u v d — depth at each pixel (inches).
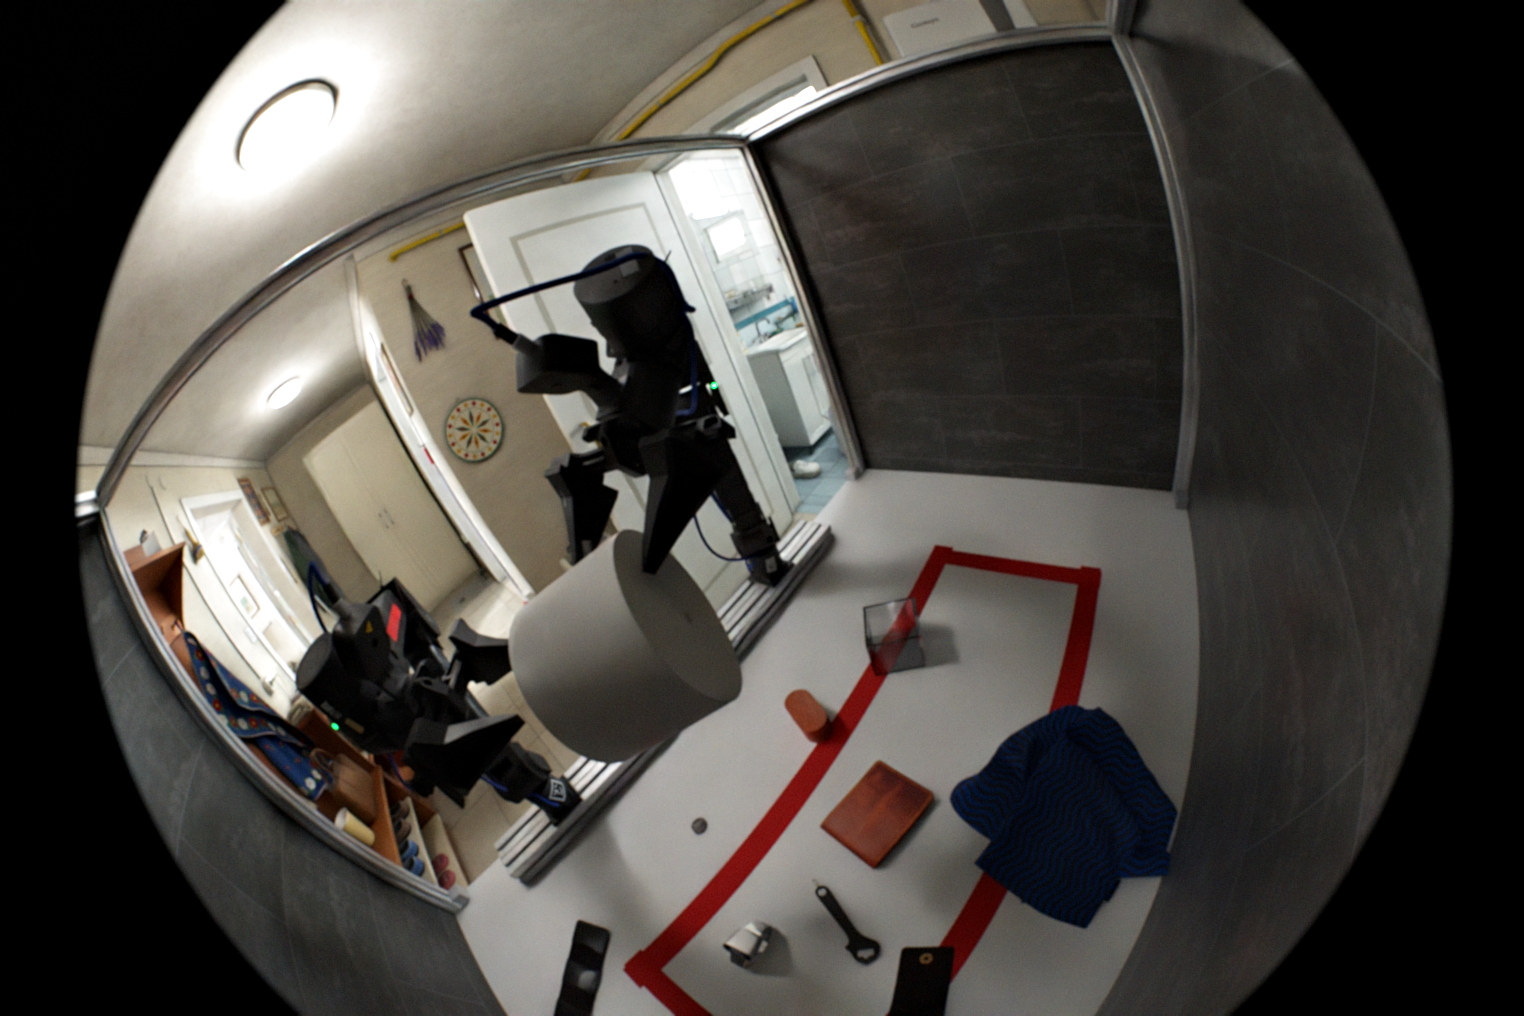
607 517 13.02
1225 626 11.35
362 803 33.06
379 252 47.57
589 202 54.45
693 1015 9.25
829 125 24.15
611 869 17.35
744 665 28.24
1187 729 11.79
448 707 9.63
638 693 8.25
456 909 14.41
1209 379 15.61
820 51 35.91
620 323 10.48
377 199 35.10
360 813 31.79
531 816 19.85
